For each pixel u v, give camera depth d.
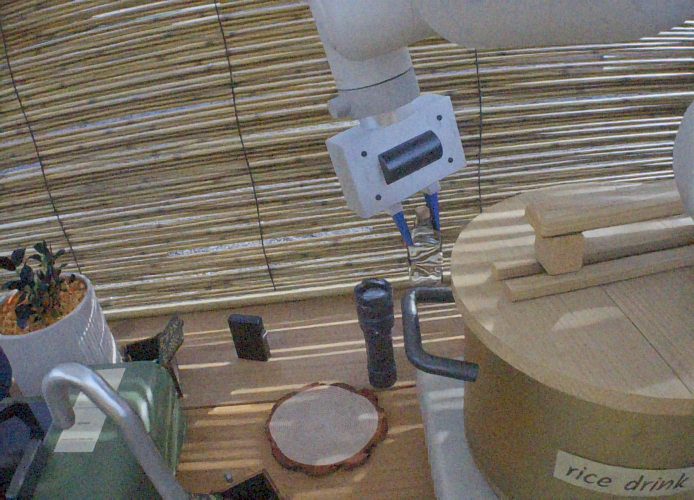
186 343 0.668
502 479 0.338
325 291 0.711
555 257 0.298
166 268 0.690
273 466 0.492
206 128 0.607
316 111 0.604
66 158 0.615
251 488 0.435
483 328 0.290
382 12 0.395
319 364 0.610
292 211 0.661
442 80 0.592
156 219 0.659
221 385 0.596
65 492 0.364
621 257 0.328
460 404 0.453
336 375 0.591
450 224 0.676
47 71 0.562
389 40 0.415
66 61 0.558
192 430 0.541
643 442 0.253
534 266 0.321
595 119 0.616
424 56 0.577
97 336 0.577
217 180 0.637
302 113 0.604
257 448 0.513
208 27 0.551
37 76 0.565
